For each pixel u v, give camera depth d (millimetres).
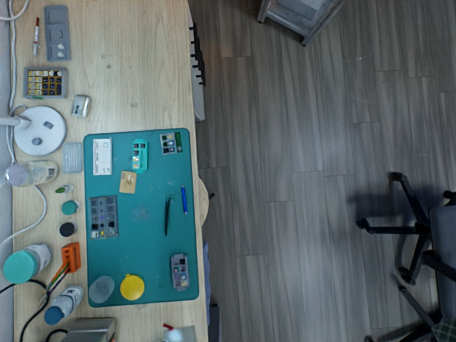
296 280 1406
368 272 1411
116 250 694
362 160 1454
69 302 628
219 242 1418
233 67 1489
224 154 1453
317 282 1406
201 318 685
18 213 702
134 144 697
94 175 707
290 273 1408
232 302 1396
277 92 1479
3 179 698
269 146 1457
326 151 1457
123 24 741
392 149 1459
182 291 687
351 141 1461
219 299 1397
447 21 1514
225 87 1480
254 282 1404
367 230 1340
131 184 703
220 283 1403
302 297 1400
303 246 1419
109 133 715
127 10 744
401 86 1485
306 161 1452
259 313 1393
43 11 743
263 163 1450
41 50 735
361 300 1400
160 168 710
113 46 737
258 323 1389
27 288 688
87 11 743
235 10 1513
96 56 734
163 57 735
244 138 1460
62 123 704
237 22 1508
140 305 687
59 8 741
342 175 1447
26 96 696
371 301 1400
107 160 708
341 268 1411
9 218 708
